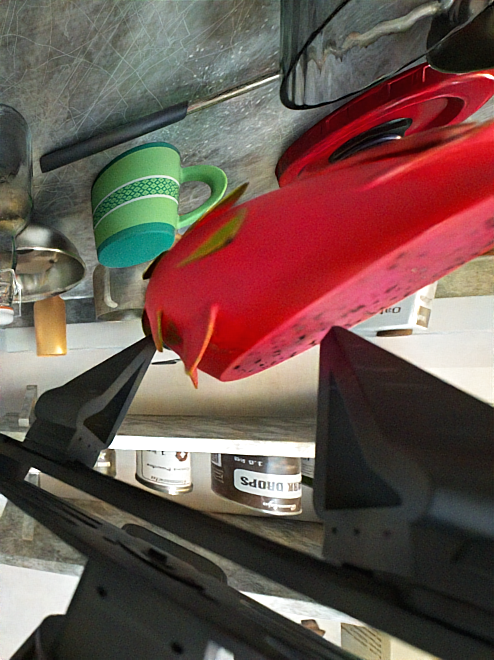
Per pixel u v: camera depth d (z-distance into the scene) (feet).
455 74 0.542
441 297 1.599
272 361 0.314
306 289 0.173
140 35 0.504
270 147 0.760
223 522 0.182
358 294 0.195
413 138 0.179
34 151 0.758
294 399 1.861
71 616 0.197
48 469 0.273
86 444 0.314
